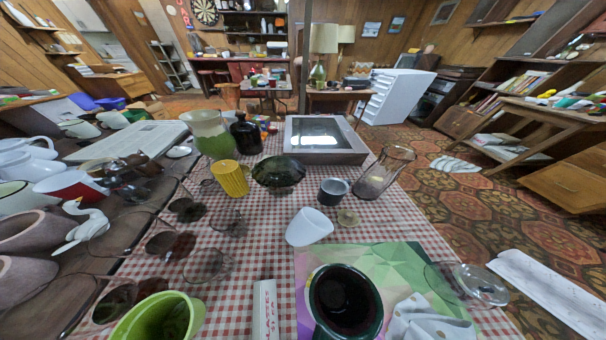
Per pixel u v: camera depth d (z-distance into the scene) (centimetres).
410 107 230.4
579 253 94.2
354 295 25.8
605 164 95.7
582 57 130.0
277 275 29.5
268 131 76.4
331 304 25.8
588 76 115.4
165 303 23.5
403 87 199.9
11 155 47.0
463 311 25.7
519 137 166.3
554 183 114.3
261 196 45.0
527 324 69.7
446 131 211.4
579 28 124.3
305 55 129.5
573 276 84.7
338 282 28.1
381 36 307.1
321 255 32.4
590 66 122.6
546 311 73.3
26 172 46.0
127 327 19.8
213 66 335.8
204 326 24.1
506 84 156.2
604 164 96.1
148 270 30.0
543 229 106.6
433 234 36.3
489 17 173.4
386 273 29.9
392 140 206.4
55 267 29.3
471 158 174.4
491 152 149.4
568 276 84.6
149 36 342.8
